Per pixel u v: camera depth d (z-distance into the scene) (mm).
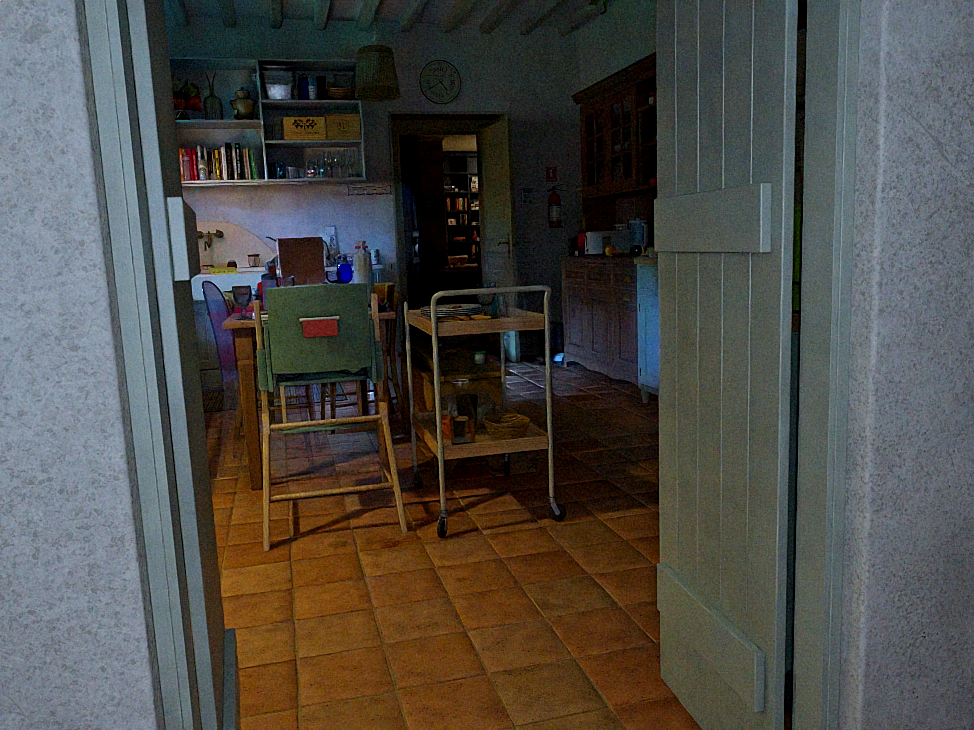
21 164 826
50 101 825
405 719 1749
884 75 1075
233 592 2428
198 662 1089
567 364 6413
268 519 2780
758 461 1347
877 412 1147
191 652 1037
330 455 3993
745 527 1405
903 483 1177
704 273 1489
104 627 912
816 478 1222
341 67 6306
